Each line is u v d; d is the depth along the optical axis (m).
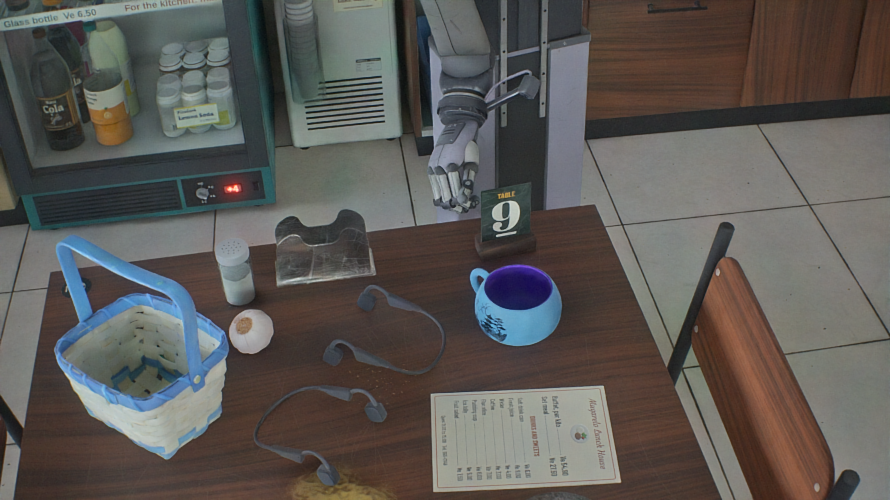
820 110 3.096
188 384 1.178
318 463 1.232
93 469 1.230
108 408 1.201
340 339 1.323
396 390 1.317
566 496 0.968
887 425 2.204
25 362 2.437
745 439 1.307
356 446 1.250
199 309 1.440
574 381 1.318
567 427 1.259
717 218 2.767
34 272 2.689
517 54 1.796
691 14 2.775
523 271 1.399
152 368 1.339
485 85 1.364
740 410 1.325
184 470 1.227
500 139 1.891
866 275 2.576
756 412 1.282
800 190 2.850
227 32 2.469
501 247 1.487
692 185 2.880
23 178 2.634
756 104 2.986
